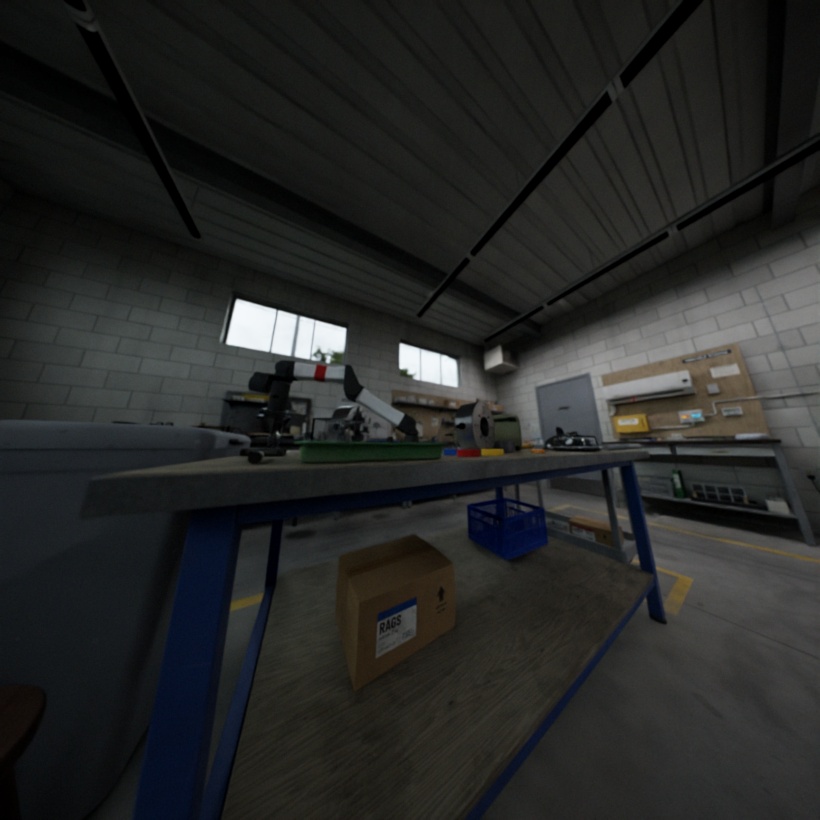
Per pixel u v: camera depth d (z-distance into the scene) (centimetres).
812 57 106.6
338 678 49.4
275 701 44.6
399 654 53.5
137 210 202.8
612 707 57.8
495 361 413.3
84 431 44.6
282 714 42.4
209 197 193.4
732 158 164.7
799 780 43.8
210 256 253.5
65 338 183.8
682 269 249.0
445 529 189.6
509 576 89.6
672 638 78.6
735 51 117.9
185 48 117.9
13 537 39.0
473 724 41.0
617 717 55.6
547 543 118.2
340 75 128.3
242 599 100.1
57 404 175.1
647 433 260.3
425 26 112.3
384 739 38.8
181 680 19.9
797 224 186.2
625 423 273.8
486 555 107.4
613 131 150.9
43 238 187.3
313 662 53.1
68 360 182.5
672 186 183.0
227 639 78.9
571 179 181.7
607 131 151.0
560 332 376.1
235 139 155.8
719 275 224.0
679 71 125.5
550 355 388.8
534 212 207.4
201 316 238.4
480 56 122.5
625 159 166.1
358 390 72.8
